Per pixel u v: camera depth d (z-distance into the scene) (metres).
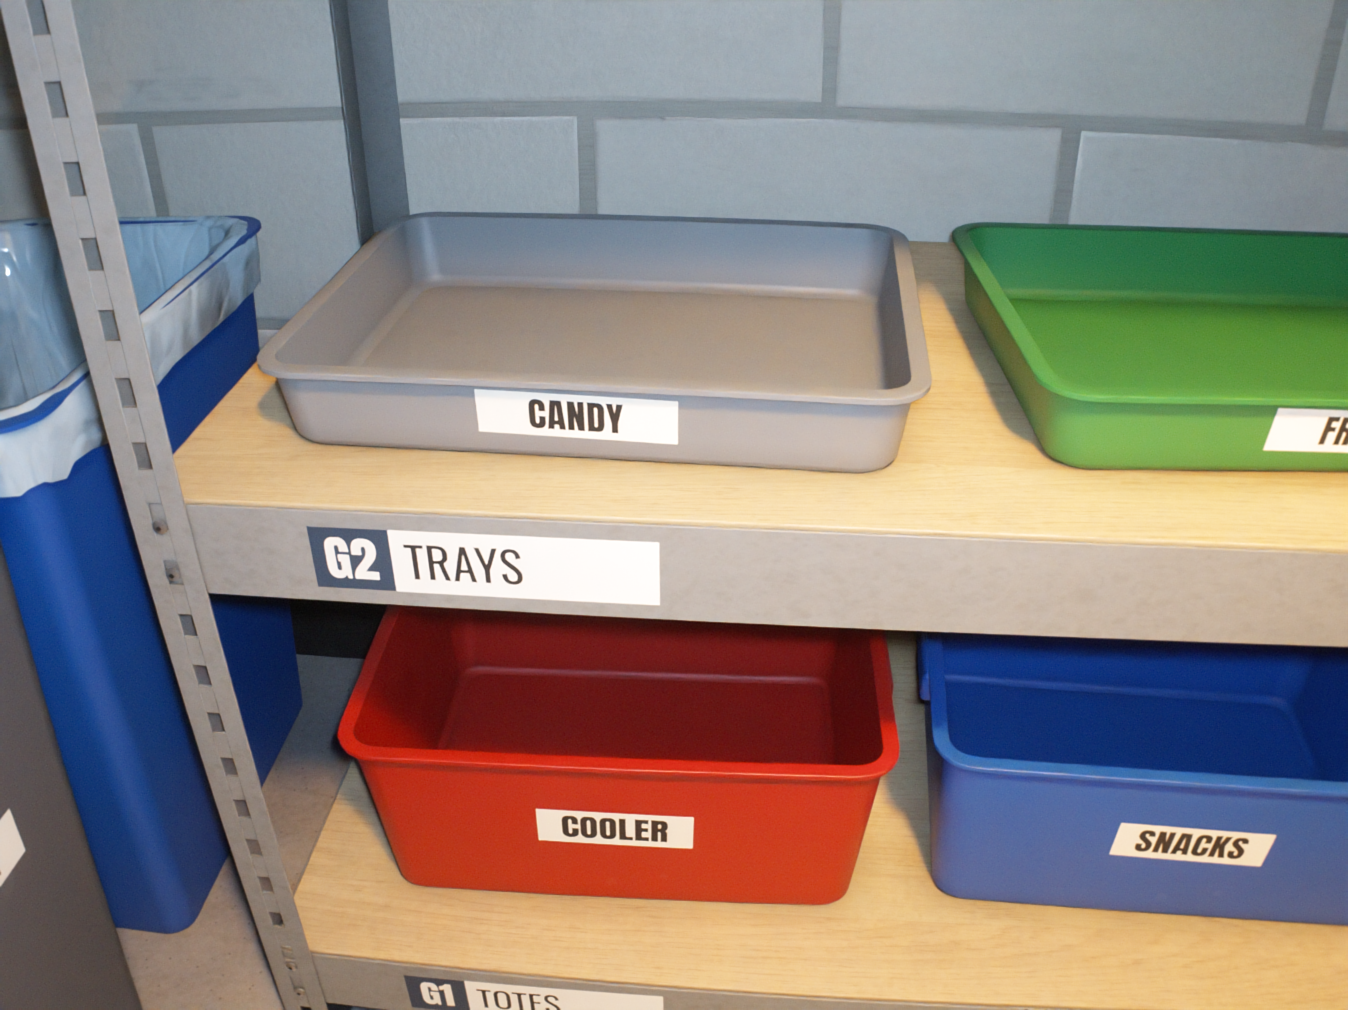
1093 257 0.835
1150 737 1.003
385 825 0.849
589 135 0.974
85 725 0.824
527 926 0.856
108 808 0.878
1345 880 0.789
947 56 0.905
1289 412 0.605
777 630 1.062
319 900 0.877
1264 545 0.574
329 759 1.166
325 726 1.208
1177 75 0.890
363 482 0.643
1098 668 1.052
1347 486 0.620
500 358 0.768
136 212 1.050
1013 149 0.937
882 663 0.860
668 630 1.071
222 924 0.988
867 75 0.921
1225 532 0.583
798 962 0.823
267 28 0.950
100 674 0.805
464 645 1.091
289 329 0.690
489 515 0.615
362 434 0.667
